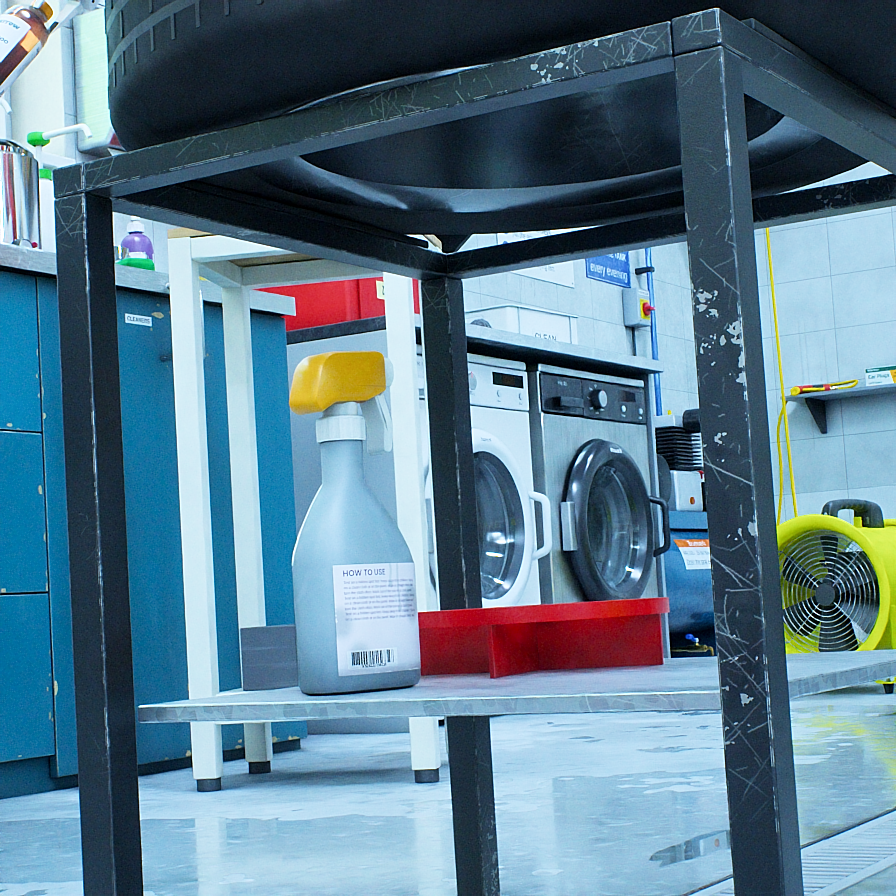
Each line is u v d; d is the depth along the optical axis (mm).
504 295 5595
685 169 1008
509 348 4308
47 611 2972
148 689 3165
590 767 2817
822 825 1988
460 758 1630
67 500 1246
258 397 3516
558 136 1541
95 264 1252
